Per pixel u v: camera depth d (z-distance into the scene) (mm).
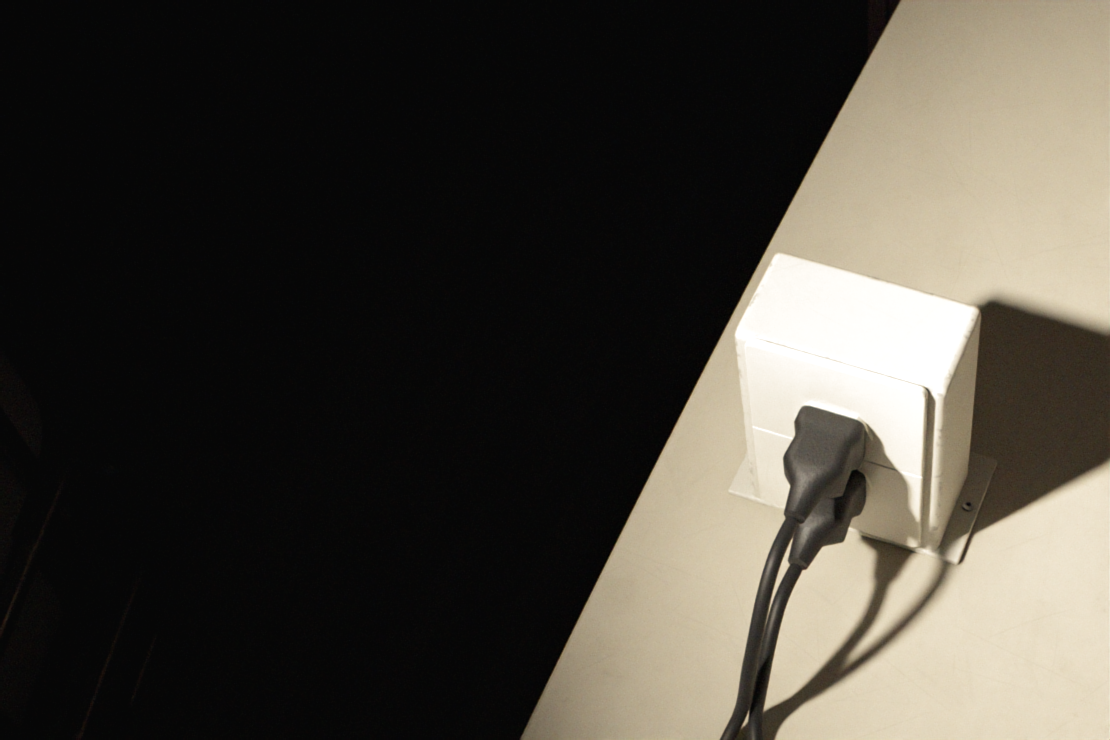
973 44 976
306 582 1852
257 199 2128
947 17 987
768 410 741
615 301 2038
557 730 766
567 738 764
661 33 2266
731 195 2119
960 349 705
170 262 2079
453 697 1787
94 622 1687
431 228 2097
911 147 935
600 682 777
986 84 960
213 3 2201
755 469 797
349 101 2212
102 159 2059
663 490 826
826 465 711
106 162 2070
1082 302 883
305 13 2305
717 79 2221
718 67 2232
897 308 714
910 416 707
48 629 1603
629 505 1900
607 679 778
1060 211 913
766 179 2132
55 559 1585
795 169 2141
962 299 883
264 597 1843
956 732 767
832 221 908
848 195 917
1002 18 987
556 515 1894
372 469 1923
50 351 2013
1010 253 898
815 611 795
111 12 2314
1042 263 895
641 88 2213
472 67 2239
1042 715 771
